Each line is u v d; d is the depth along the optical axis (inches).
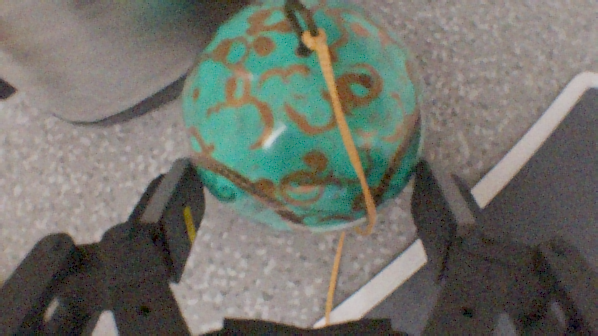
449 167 6.21
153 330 2.26
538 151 6.10
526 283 3.09
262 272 5.93
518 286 3.14
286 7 2.99
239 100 3.51
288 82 3.38
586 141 6.11
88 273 3.22
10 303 2.53
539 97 6.45
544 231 5.77
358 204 3.88
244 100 3.49
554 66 6.60
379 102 3.51
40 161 6.46
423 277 5.71
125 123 6.56
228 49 3.67
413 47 6.72
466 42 6.73
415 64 4.04
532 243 5.74
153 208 3.87
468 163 6.21
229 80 3.57
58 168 6.41
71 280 3.19
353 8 3.84
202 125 3.80
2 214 6.24
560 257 2.93
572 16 6.89
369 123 3.49
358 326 2.63
